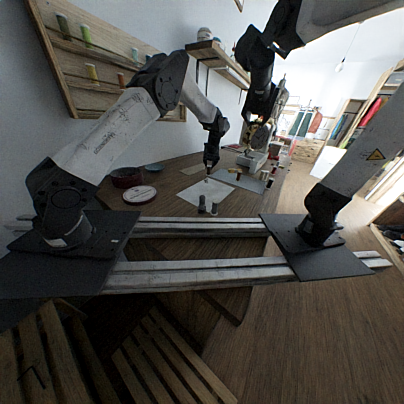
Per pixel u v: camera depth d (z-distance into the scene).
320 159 3.139
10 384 0.331
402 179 2.049
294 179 2.928
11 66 0.306
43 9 0.307
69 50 0.355
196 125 0.978
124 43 0.459
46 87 0.362
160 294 0.666
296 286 0.951
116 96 0.501
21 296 0.167
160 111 0.261
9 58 0.300
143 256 0.507
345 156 0.217
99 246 0.232
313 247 0.287
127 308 0.740
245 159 0.791
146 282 0.207
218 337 0.682
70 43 0.336
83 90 0.420
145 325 0.673
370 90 3.371
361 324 0.786
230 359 0.619
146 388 0.524
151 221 0.326
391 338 0.739
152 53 0.546
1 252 0.403
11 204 0.387
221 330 0.707
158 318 0.703
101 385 0.460
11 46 0.297
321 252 0.289
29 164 0.389
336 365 0.632
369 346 0.702
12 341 0.393
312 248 0.284
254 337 0.696
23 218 0.282
